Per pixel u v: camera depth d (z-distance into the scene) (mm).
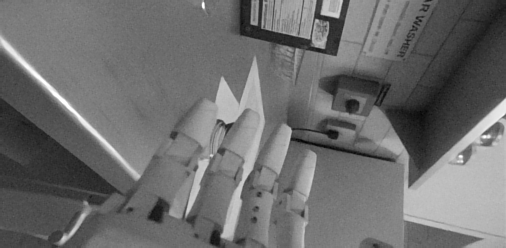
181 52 239
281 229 127
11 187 491
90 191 481
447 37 741
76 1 144
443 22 712
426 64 812
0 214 706
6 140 457
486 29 711
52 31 135
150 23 196
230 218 532
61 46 140
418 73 841
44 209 579
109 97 173
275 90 716
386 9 707
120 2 169
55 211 578
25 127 478
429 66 816
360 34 773
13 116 455
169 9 214
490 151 1075
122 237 56
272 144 146
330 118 1081
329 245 1001
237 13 348
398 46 779
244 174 565
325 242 1005
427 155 851
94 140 173
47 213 608
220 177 117
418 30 735
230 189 117
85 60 153
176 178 103
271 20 355
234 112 408
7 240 1130
